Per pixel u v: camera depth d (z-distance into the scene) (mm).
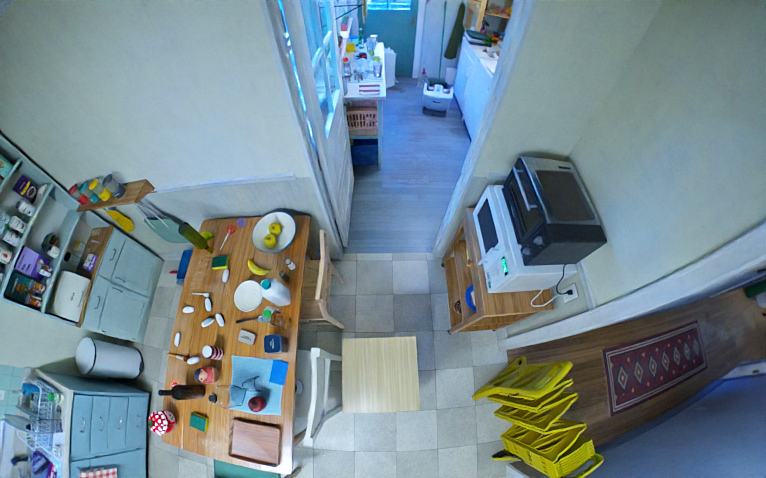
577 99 778
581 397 1595
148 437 1404
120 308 1547
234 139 993
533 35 594
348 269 2160
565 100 794
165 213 1470
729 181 313
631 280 706
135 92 678
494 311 1174
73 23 343
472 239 1357
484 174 1234
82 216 1316
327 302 1572
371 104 2406
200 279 1324
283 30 657
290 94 832
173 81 688
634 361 1666
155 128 859
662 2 336
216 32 572
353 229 2336
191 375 1073
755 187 239
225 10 516
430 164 2707
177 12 475
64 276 1095
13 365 636
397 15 2737
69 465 610
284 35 672
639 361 1658
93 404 951
